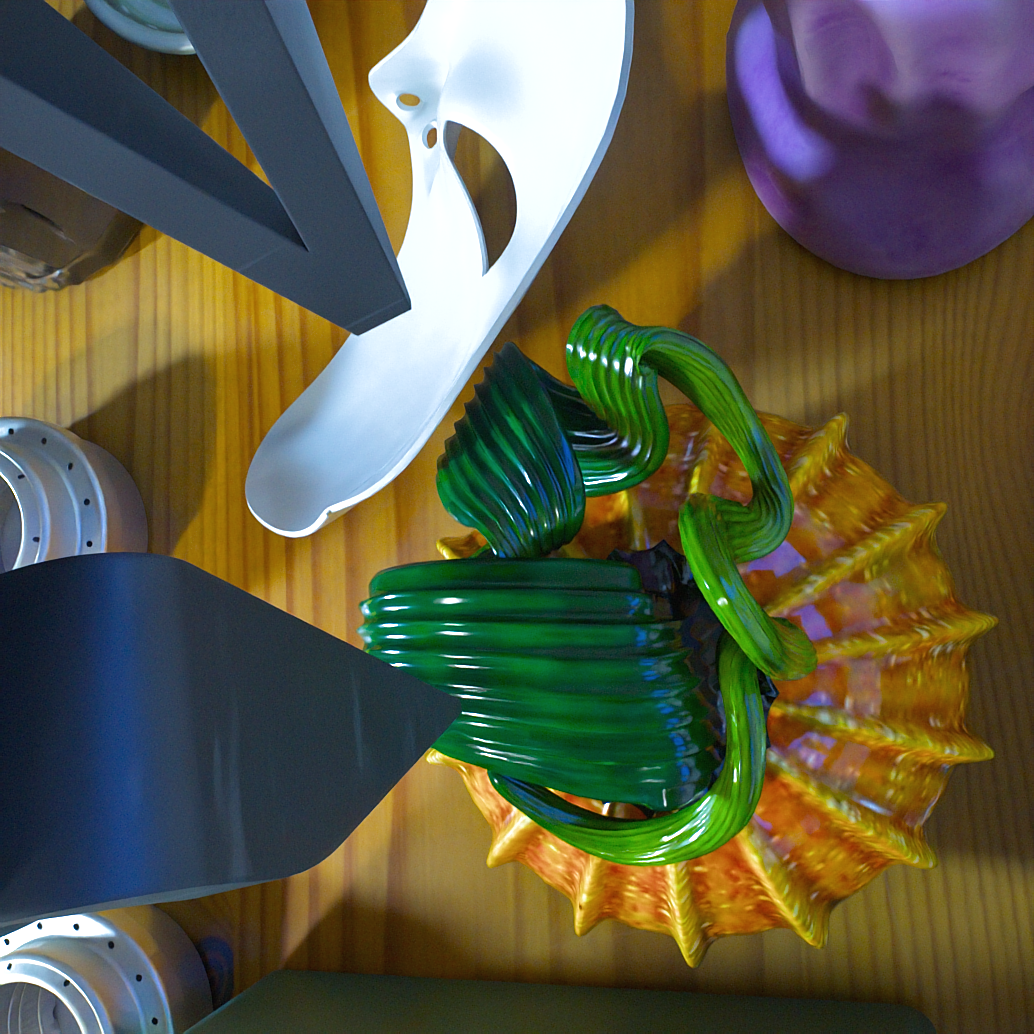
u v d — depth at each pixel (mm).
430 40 267
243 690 70
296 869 72
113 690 60
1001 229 255
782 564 198
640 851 192
